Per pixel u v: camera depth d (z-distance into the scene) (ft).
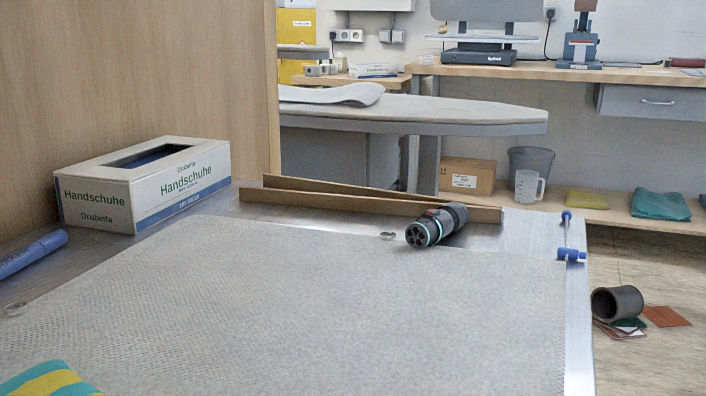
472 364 1.590
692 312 7.783
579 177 10.926
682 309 7.857
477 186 10.253
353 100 5.258
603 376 6.425
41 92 2.508
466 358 1.623
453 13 9.948
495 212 2.625
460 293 1.981
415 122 4.773
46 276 2.103
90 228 2.541
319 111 4.955
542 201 10.024
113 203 2.456
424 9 10.932
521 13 9.598
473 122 4.698
